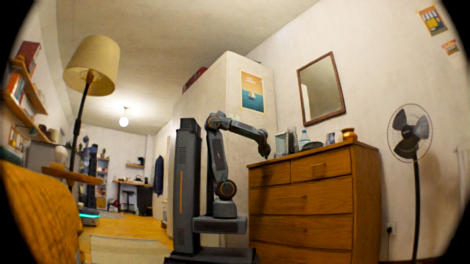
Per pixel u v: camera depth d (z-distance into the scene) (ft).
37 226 0.446
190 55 9.531
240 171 5.872
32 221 0.420
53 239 0.563
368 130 4.507
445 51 2.750
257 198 5.081
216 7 6.815
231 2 6.602
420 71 3.399
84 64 2.319
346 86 5.199
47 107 9.207
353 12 5.086
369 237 3.174
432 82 3.126
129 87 12.021
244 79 6.820
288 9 6.820
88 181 2.159
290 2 6.482
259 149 4.958
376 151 4.078
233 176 5.704
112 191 18.230
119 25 7.071
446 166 2.667
